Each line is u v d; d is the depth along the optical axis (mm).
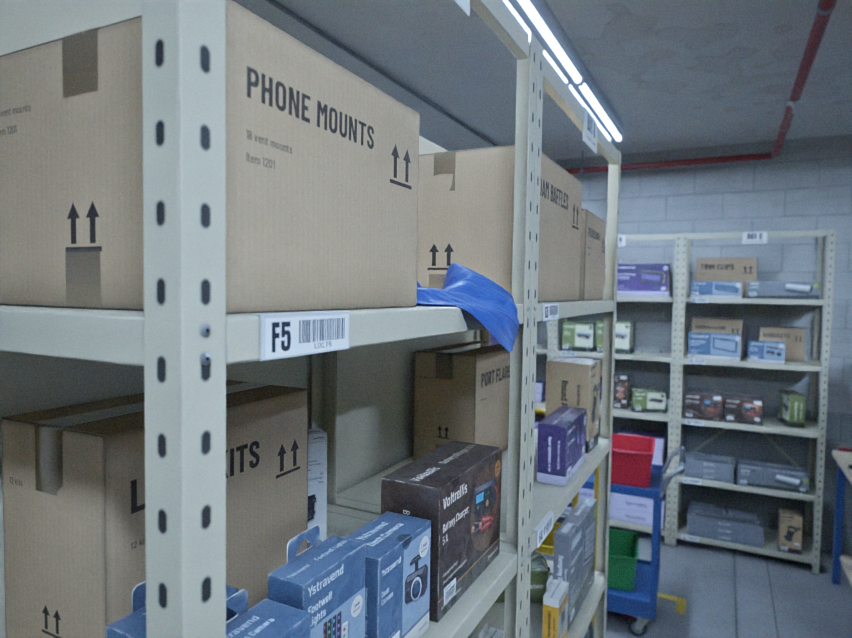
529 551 1103
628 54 2844
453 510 855
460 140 4517
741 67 2984
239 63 457
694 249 4651
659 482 3307
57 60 524
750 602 3573
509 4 2209
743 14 2421
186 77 375
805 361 4205
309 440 1004
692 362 4246
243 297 470
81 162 514
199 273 390
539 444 1430
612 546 3641
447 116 3798
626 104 3596
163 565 395
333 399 1258
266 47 483
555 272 1295
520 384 1067
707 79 3158
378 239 651
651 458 3184
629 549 3607
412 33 2649
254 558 805
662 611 3457
